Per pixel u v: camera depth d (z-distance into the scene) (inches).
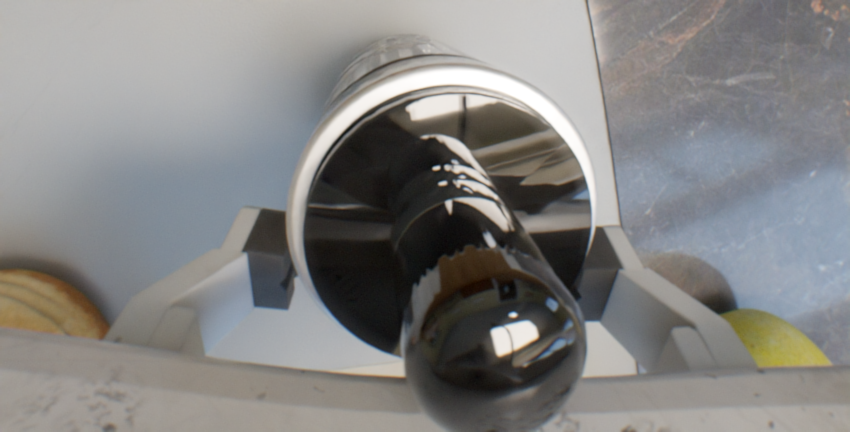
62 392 1.99
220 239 7.52
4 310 5.81
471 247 2.32
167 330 2.68
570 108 8.33
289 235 3.36
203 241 7.48
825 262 8.98
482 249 2.28
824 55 9.02
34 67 7.17
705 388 2.29
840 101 9.07
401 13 7.99
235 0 7.65
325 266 3.17
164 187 7.42
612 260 3.76
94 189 7.25
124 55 7.39
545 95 3.64
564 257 3.40
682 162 8.51
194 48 7.55
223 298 3.36
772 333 7.14
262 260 3.59
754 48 8.76
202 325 3.19
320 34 7.82
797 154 8.89
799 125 8.90
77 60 7.27
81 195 7.22
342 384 2.27
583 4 8.39
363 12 7.91
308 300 7.68
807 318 8.90
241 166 7.60
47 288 6.41
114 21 7.38
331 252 3.18
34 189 7.11
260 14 7.70
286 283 3.74
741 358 2.73
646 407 2.18
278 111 7.70
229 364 2.31
